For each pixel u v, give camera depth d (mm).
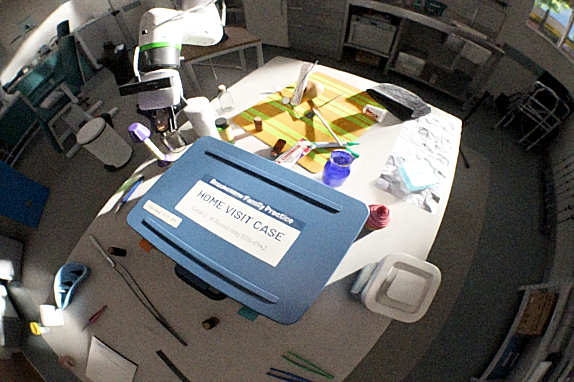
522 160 1447
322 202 364
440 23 1076
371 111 588
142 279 420
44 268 1108
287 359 330
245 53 2232
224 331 369
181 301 399
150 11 323
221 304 398
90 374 257
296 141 578
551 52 657
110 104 1960
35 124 1947
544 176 1315
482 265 1063
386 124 604
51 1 929
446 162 538
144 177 541
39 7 832
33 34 1149
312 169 536
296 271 316
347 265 429
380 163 541
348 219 352
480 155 1476
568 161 1009
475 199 1294
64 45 974
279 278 312
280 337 362
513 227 1155
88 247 453
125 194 524
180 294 407
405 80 1940
